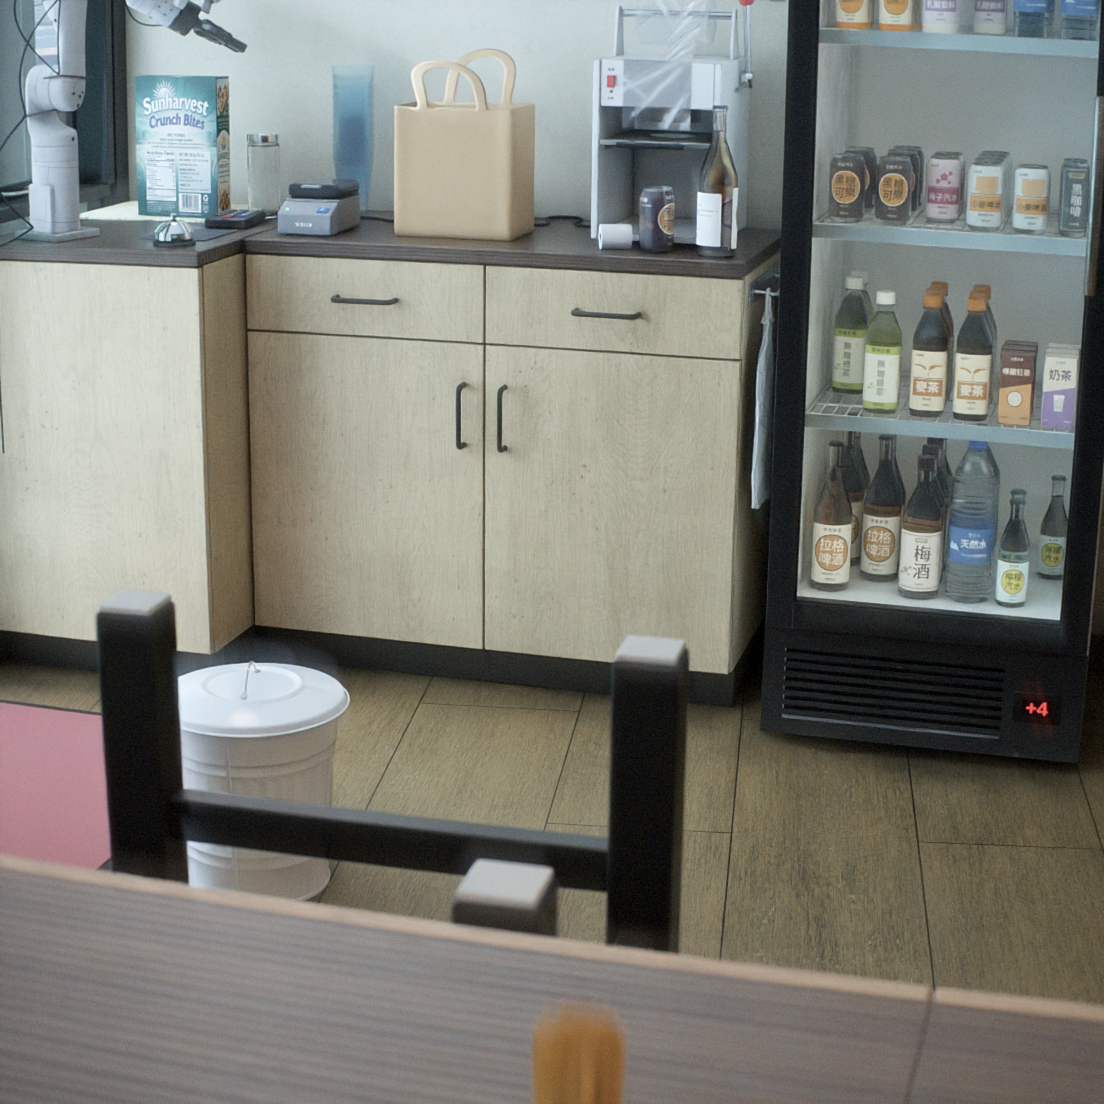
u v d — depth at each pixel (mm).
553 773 3788
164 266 3915
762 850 3472
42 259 3967
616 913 1063
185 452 3999
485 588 4128
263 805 1111
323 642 4330
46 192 4002
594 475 4002
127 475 4048
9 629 4220
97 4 4437
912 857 3447
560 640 4114
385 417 4085
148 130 4309
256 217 4246
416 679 4261
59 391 4039
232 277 4037
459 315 3987
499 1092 628
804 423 3735
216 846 3201
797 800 3679
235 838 1114
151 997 680
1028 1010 679
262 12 4447
